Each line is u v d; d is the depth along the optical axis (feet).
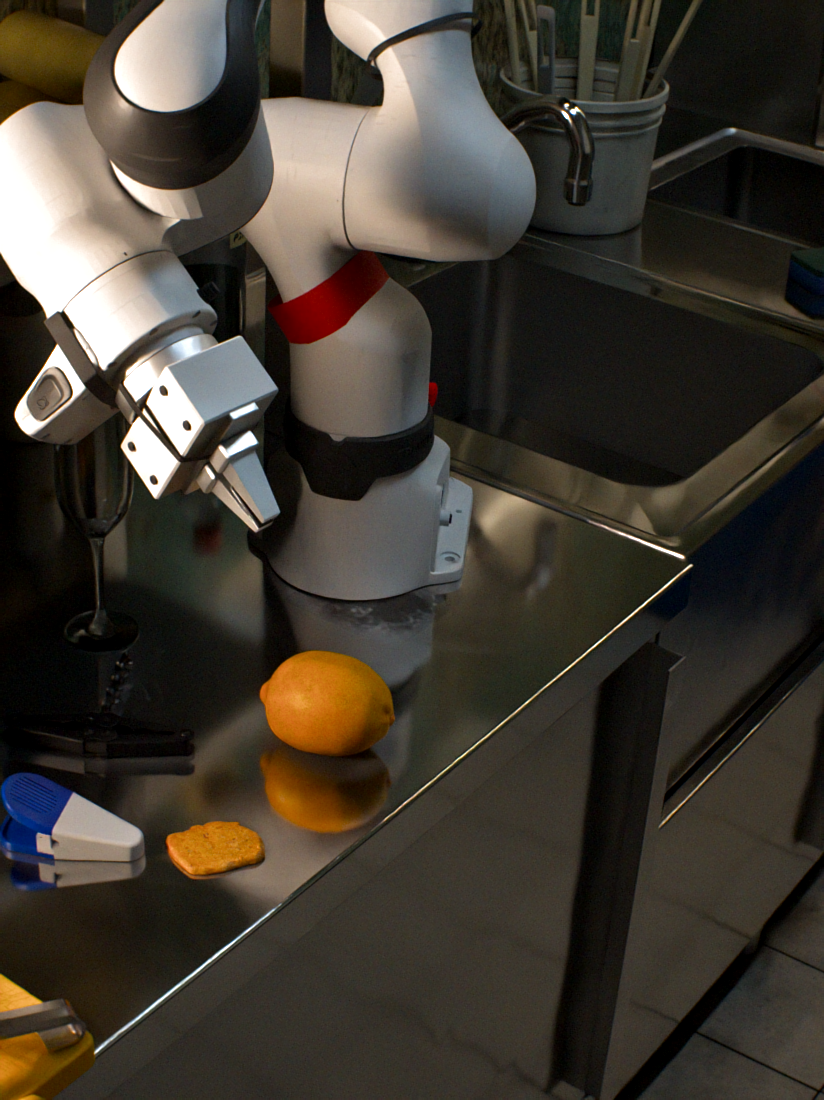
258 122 3.387
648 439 7.035
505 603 4.886
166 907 3.799
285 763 4.248
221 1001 3.749
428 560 4.910
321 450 4.695
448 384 7.210
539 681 4.581
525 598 4.911
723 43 8.598
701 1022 7.412
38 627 4.680
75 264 3.446
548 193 7.158
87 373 3.427
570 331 7.062
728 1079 7.131
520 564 5.060
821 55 8.313
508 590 4.942
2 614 4.723
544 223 7.239
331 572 4.842
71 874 3.870
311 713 4.142
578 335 7.046
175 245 3.626
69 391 3.457
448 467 5.227
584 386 7.121
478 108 4.332
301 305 4.523
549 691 4.575
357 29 4.305
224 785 4.165
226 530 5.145
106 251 3.444
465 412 7.381
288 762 4.252
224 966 3.710
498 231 4.324
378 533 4.808
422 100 4.270
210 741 4.305
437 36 4.295
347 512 4.771
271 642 4.676
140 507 5.233
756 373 6.634
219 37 3.250
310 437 4.699
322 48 5.036
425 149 4.270
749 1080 7.128
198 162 3.267
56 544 5.037
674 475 7.025
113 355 3.412
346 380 4.588
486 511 5.304
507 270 7.116
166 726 4.264
